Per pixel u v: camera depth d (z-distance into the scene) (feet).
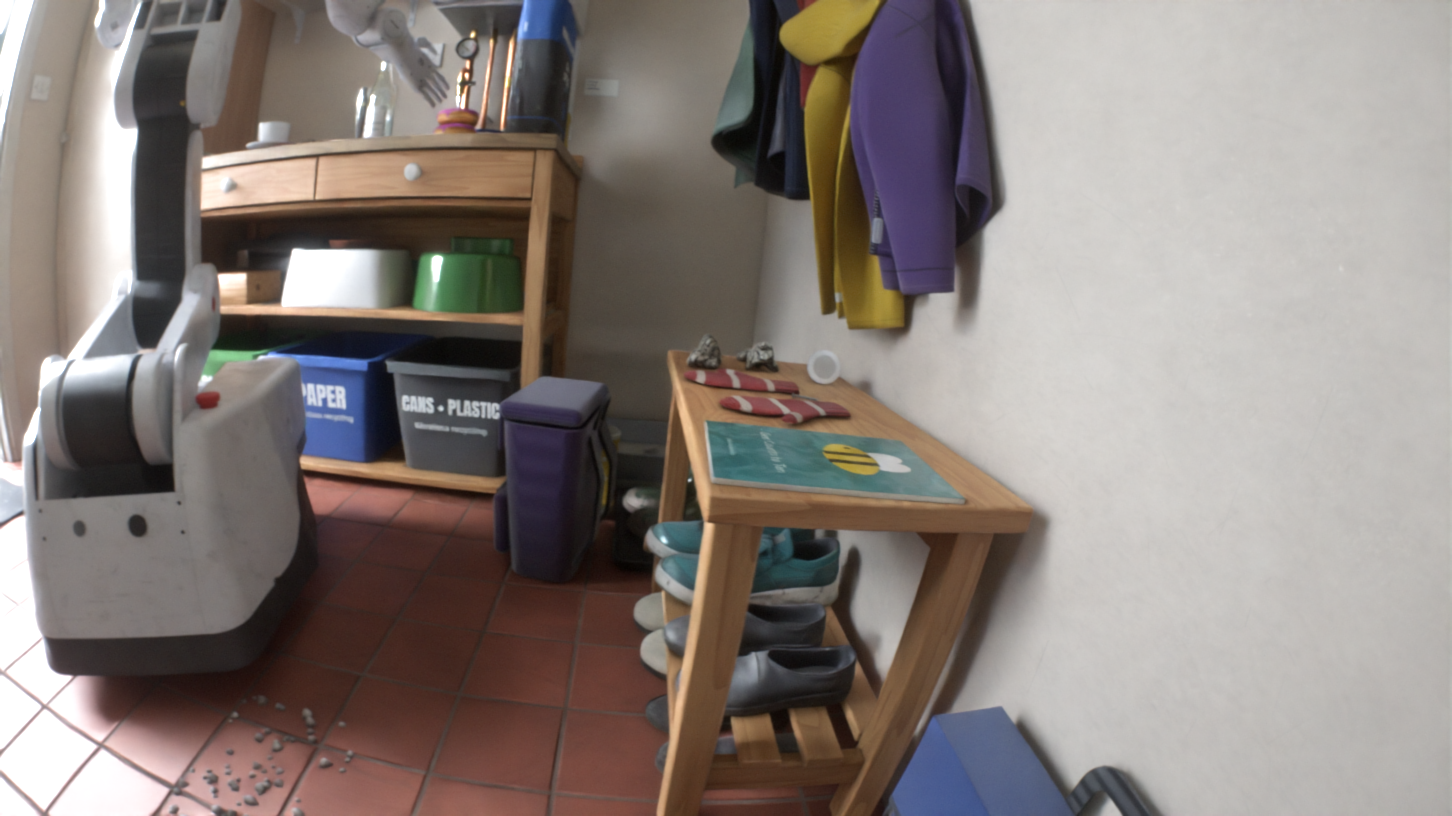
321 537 3.525
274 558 2.383
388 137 3.588
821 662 2.036
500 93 5.015
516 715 2.297
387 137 3.588
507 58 4.911
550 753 2.102
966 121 1.550
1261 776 0.403
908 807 1.203
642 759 2.122
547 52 3.558
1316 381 0.470
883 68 1.648
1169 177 0.828
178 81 1.942
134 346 2.468
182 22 1.908
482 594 3.205
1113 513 1.043
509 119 3.707
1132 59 0.854
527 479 3.230
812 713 1.863
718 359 2.714
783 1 2.752
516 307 4.397
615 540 3.913
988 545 1.404
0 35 1.912
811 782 1.696
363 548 3.490
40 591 1.405
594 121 5.113
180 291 2.496
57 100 3.032
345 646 2.527
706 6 4.766
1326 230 0.407
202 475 1.936
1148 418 0.951
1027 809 0.864
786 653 2.002
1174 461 0.857
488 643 2.773
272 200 3.712
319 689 2.187
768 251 5.207
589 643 2.892
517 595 3.246
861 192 2.243
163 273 2.446
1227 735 0.533
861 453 1.566
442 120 3.748
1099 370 1.135
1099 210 1.102
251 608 2.074
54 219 3.552
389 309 4.064
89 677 1.660
